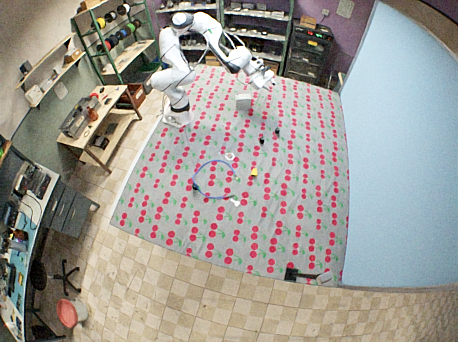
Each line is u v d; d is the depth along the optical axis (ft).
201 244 2.903
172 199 3.243
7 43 1.607
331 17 5.705
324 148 3.651
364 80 2.992
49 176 3.935
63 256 5.315
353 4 4.594
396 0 2.703
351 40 6.289
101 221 6.028
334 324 4.303
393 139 2.019
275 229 2.981
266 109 4.130
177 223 3.057
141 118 8.031
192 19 2.460
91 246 5.592
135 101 8.024
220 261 2.782
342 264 2.644
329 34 5.601
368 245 2.152
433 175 1.168
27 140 3.947
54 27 3.135
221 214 3.115
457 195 0.781
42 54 3.288
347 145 3.686
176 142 3.773
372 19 2.238
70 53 4.159
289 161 3.525
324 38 5.805
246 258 2.793
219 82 4.605
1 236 2.686
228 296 4.999
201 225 3.040
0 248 2.494
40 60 3.112
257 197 3.230
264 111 4.101
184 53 9.918
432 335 2.627
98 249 5.560
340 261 2.671
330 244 2.816
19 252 2.855
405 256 1.335
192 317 4.692
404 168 1.715
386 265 1.610
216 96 4.352
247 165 3.503
